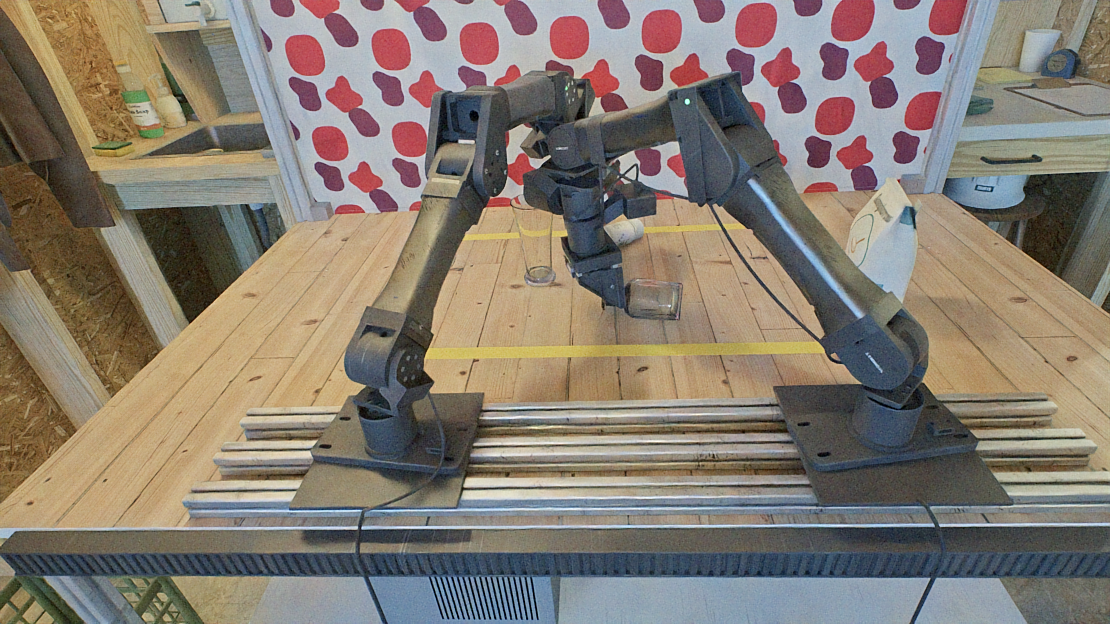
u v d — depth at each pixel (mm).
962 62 1161
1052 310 903
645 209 850
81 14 1853
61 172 1514
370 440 661
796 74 1223
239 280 1176
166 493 705
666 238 1208
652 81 1244
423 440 687
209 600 1465
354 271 1175
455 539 626
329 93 1288
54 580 751
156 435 796
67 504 701
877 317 577
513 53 1226
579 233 855
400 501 625
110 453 772
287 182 1365
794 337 888
